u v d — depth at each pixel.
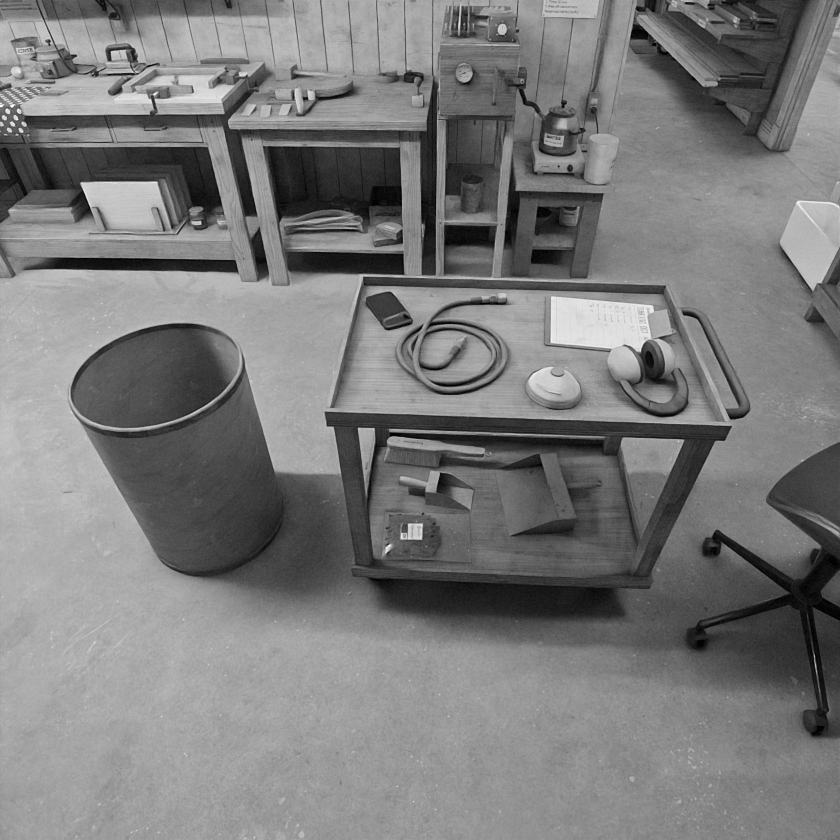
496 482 1.954
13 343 2.756
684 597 1.820
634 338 1.482
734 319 2.889
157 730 1.541
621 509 1.873
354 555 1.667
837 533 1.197
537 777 1.465
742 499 2.092
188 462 1.533
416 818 1.402
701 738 1.527
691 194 3.934
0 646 1.700
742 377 2.574
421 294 1.635
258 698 1.604
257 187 2.732
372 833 1.379
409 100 2.668
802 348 2.724
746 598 1.815
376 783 1.456
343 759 1.495
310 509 2.064
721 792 1.435
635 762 1.488
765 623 1.755
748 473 2.179
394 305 1.566
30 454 2.248
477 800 1.429
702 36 5.343
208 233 3.068
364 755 1.502
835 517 1.373
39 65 2.731
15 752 1.496
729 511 2.055
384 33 2.875
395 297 1.593
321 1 2.791
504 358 1.411
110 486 2.134
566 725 1.554
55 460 2.226
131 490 1.602
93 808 1.409
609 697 1.605
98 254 3.096
